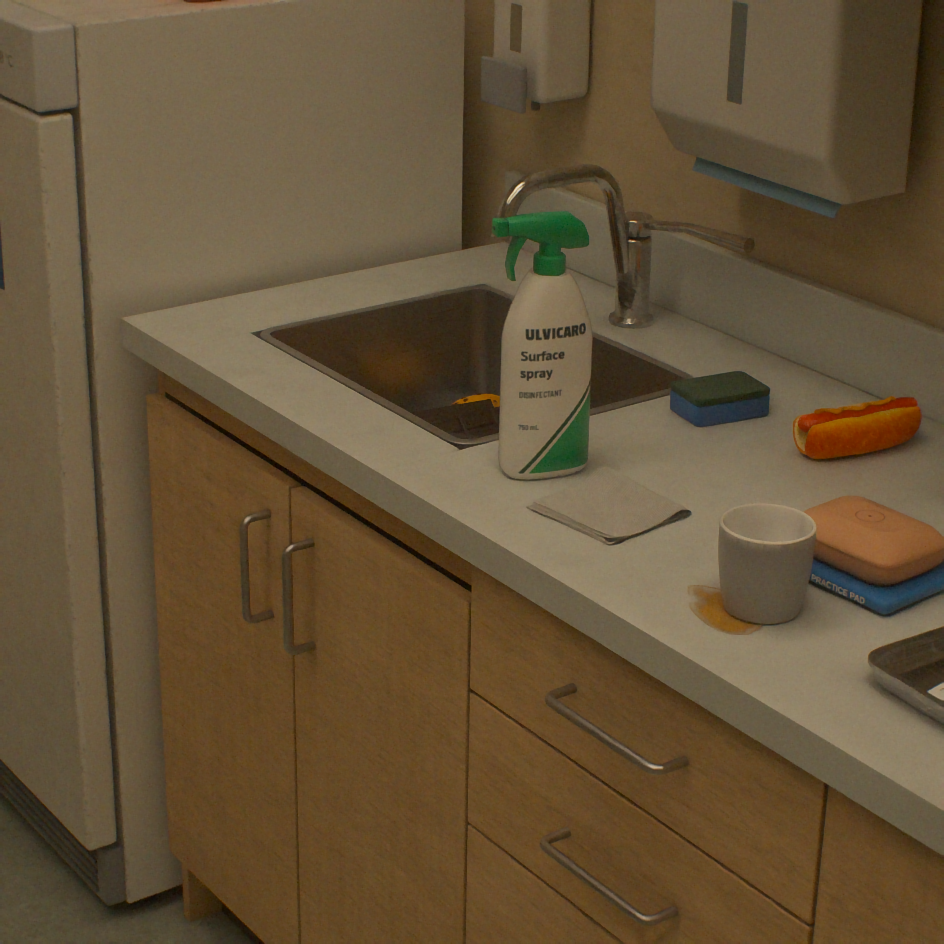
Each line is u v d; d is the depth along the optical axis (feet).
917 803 5.186
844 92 6.981
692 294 8.436
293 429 7.414
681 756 6.072
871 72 7.026
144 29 8.126
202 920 9.613
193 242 8.580
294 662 8.017
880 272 7.639
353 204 8.987
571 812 6.637
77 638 8.896
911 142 7.372
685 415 7.456
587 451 7.001
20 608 9.327
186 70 8.295
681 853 6.197
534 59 8.595
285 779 8.285
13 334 8.678
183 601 8.705
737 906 6.028
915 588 6.128
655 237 8.547
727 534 5.941
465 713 7.038
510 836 6.975
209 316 8.431
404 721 7.393
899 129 7.201
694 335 8.308
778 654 5.849
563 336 6.763
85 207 8.247
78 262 8.299
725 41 7.318
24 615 9.305
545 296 6.705
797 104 7.096
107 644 9.059
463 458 7.114
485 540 6.545
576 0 8.559
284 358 7.993
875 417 7.148
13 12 8.140
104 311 8.441
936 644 5.815
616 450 7.200
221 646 8.498
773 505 6.112
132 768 9.299
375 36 8.766
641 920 6.232
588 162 8.904
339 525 7.464
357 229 9.043
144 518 8.892
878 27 6.974
